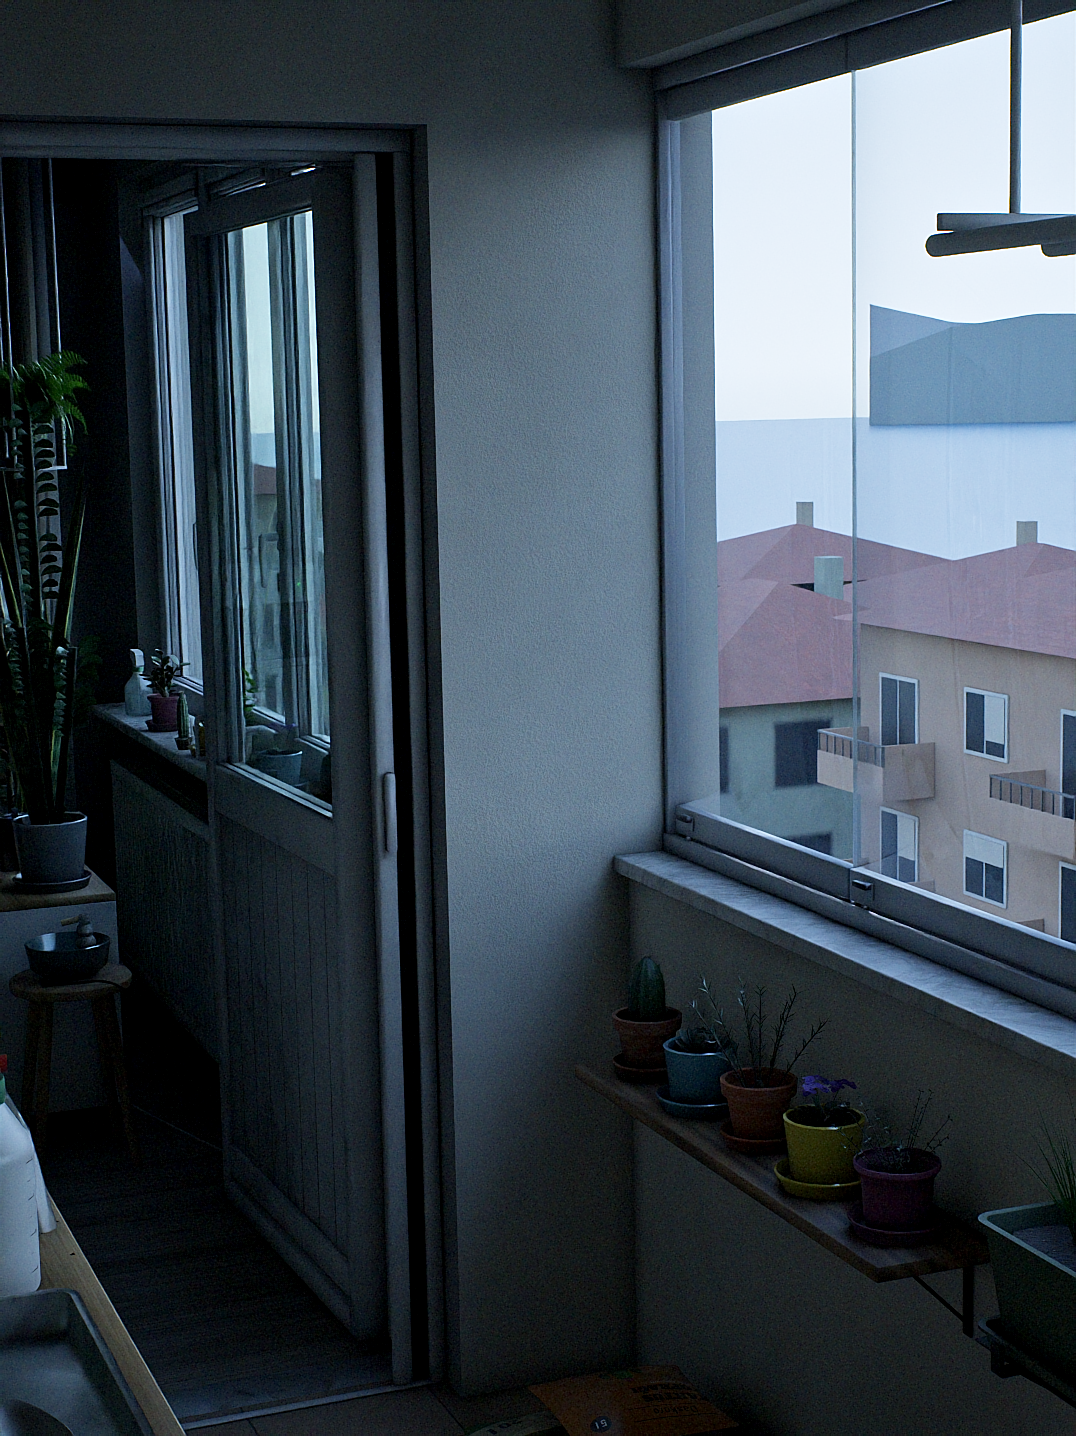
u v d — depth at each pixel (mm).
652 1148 4068
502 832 3978
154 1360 4269
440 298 3820
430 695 3966
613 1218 4150
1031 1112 2935
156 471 6687
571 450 3940
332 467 4064
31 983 5263
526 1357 4119
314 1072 4450
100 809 7619
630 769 4054
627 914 4087
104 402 7079
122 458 6889
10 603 5540
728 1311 3823
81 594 7660
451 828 3942
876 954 3310
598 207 3904
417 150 3828
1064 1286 2542
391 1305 4099
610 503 3979
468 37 3784
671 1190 4004
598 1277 4153
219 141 3724
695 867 3942
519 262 3864
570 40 3850
